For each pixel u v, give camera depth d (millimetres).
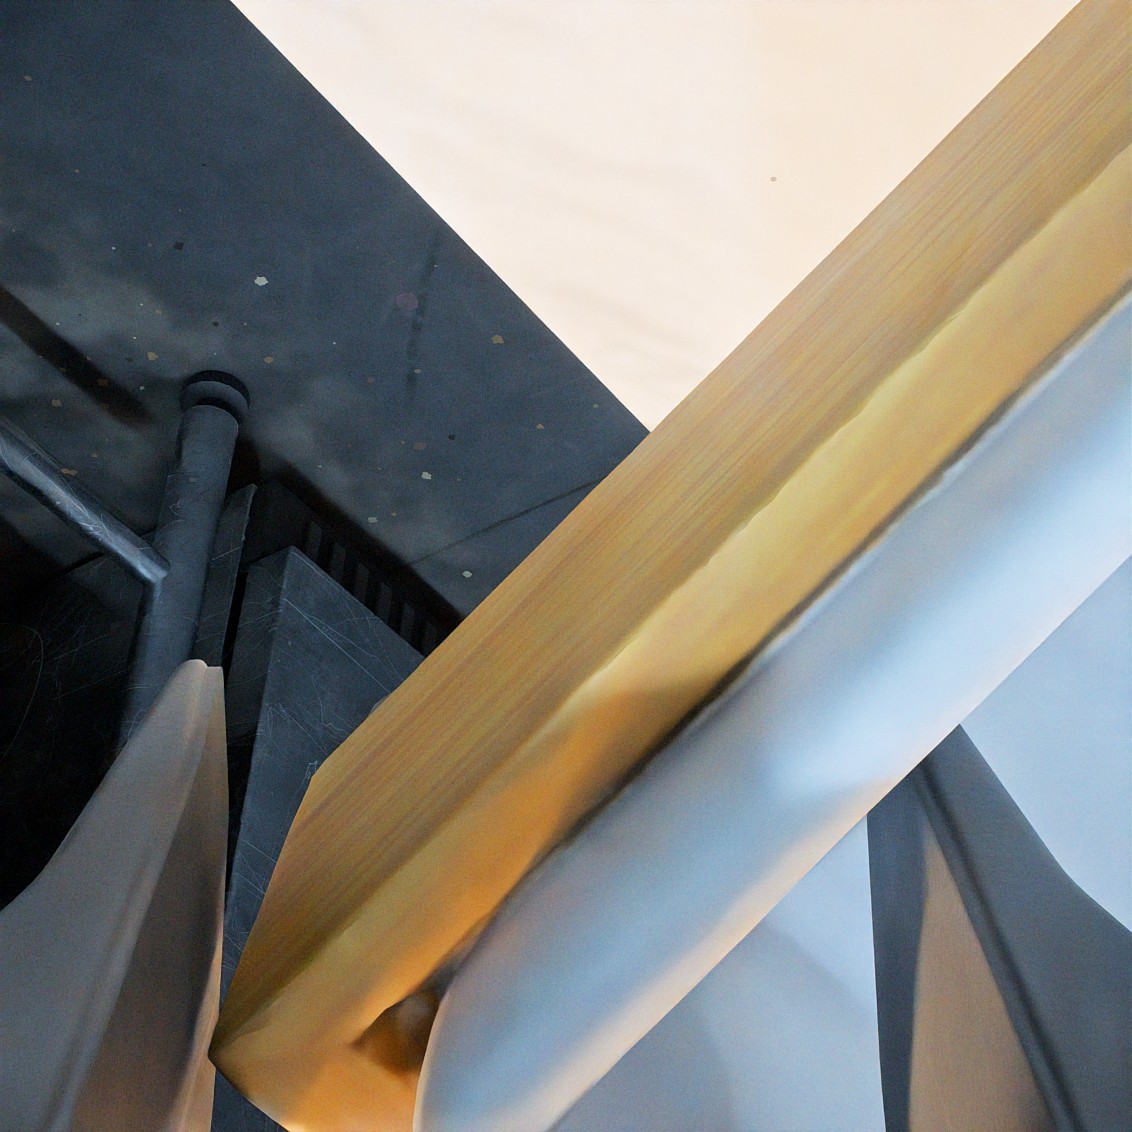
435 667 184
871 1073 192
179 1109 155
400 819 163
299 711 1583
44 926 140
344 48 331
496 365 1660
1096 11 177
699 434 175
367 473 1746
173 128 1525
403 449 1726
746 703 157
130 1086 139
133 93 1507
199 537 1592
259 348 1661
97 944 138
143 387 1695
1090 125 159
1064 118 164
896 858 163
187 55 1483
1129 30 167
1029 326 154
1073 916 143
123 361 1678
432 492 1757
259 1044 158
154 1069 146
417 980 160
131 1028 139
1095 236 153
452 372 1668
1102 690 184
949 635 145
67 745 1664
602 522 178
